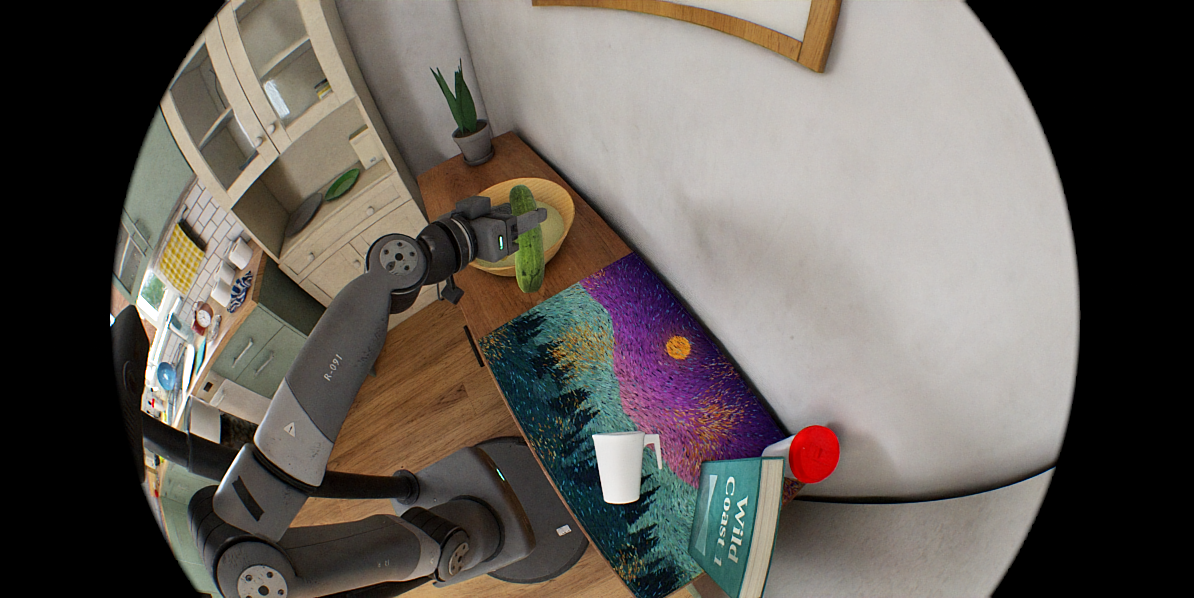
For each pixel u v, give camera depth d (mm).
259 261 686
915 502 202
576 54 437
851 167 189
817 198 246
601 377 557
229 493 65
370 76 759
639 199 578
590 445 501
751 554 218
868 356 264
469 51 938
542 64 557
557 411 531
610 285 647
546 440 508
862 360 275
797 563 305
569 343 591
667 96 345
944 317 148
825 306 305
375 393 1363
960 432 134
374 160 941
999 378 81
